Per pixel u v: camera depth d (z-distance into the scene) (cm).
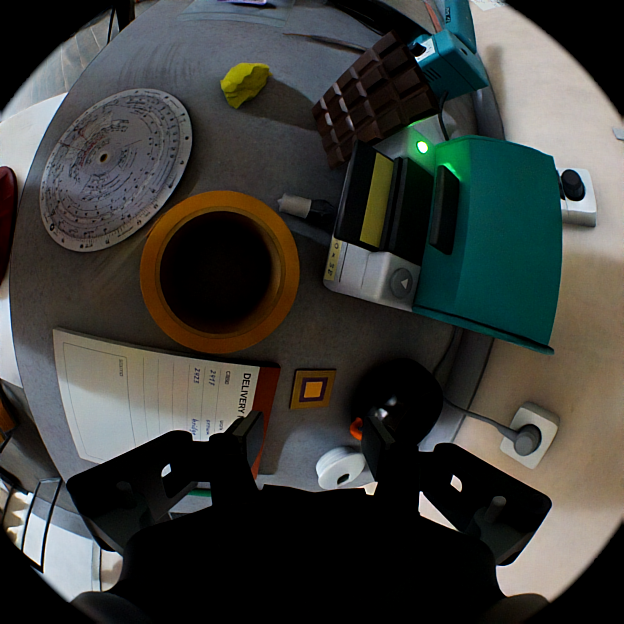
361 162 11.1
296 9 8.7
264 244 14.9
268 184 16.0
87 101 5.9
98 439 13.3
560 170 12.2
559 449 13.9
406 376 21.7
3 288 9.3
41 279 9.4
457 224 10.5
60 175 7.6
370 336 23.6
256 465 20.9
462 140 9.5
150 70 7.7
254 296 17.9
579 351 14.6
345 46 13.3
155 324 15.1
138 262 13.5
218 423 18.1
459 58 9.7
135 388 14.5
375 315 23.2
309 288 19.6
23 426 51.3
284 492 5.4
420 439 23.1
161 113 10.2
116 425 14.1
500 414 24.7
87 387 12.4
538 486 14.5
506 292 8.8
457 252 10.6
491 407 26.5
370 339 23.7
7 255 8.7
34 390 9.9
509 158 7.5
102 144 8.8
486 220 9.2
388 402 20.6
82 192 9.4
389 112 9.3
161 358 15.0
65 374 11.2
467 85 13.8
